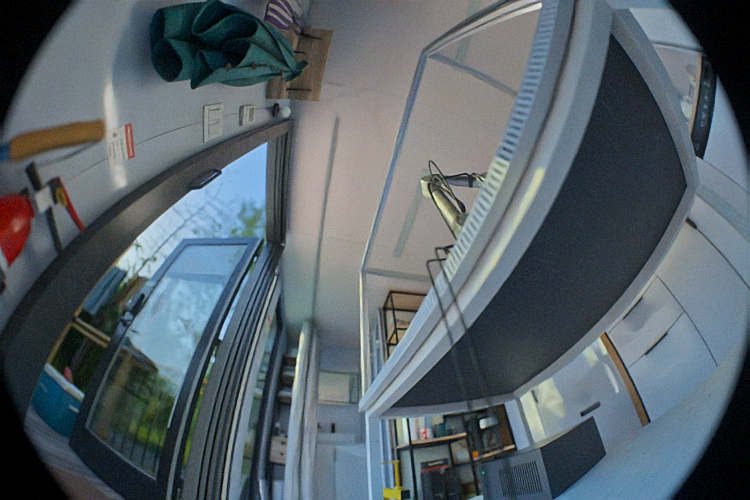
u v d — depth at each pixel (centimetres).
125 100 19.9
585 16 10.1
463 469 121.9
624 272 48.7
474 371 74.3
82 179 16.1
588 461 30.7
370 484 63.4
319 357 248.3
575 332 68.9
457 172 165.9
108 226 21.5
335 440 191.7
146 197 30.7
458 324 44.2
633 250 42.5
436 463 109.3
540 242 38.6
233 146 64.6
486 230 34.2
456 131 146.2
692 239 28.4
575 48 14.6
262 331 161.0
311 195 173.4
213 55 29.1
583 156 27.2
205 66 29.1
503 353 67.6
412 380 61.4
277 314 241.5
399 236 200.2
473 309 41.5
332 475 153.0
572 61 16.0
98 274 19.9
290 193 171.1
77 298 14.8
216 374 90.1
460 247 39.7
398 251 209.0
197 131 48.8
